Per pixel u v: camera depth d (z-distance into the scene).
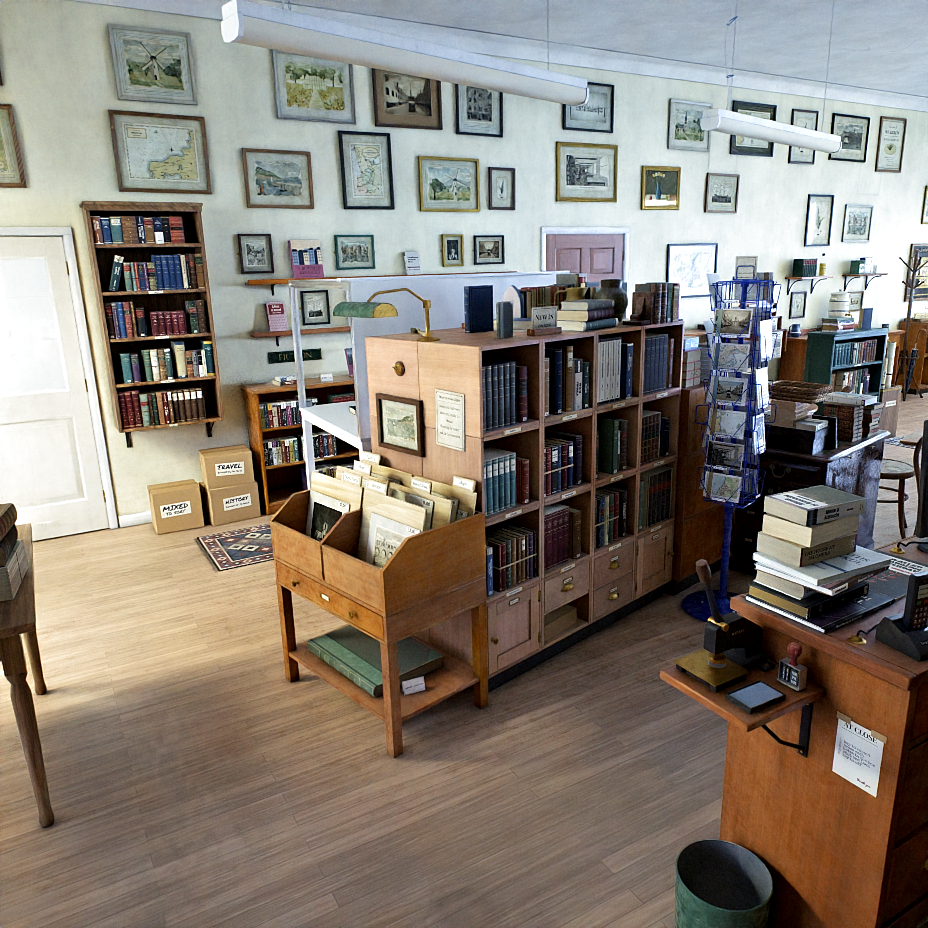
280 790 2.653
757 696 1.648
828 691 1.689
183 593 4.294
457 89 5.989
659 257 7.452
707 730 2.926
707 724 2.964
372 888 2.225
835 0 5.369
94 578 4.538
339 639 3.306
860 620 1.749
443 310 3.989
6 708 3.200
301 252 5.633
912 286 9.144
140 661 3.557
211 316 5.195
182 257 5.040
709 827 2.428
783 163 8.037
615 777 2.674
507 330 3.080
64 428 5.127
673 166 7.291
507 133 6.318
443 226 6.208
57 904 2.198
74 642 3.757
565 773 2.702
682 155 7.317
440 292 3.958
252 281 5.441
